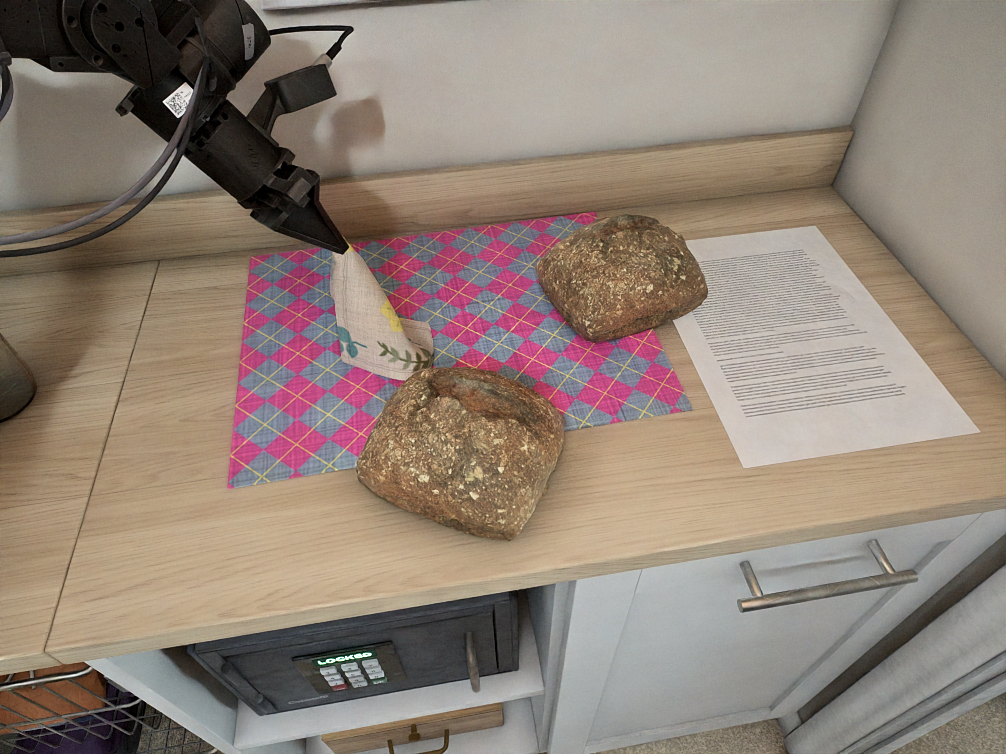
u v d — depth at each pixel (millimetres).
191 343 715
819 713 1101
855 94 818
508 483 519
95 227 765
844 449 609
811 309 735
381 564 541
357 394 661
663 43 730
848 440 616
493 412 539
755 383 664
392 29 674
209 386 673
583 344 702
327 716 860
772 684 1014
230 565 542
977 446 609
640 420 635
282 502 581
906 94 747
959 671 774
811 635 848
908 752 1235
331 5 648
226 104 517
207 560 545
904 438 616
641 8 698
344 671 766
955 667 778
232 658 698
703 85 775
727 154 833
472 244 821
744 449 611
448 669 836
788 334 709
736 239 821
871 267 782
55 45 408
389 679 813
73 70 418
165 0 474
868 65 791
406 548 550
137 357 702
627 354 692
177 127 456
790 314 730
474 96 740
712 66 760
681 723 1116
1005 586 681
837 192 894
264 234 809
